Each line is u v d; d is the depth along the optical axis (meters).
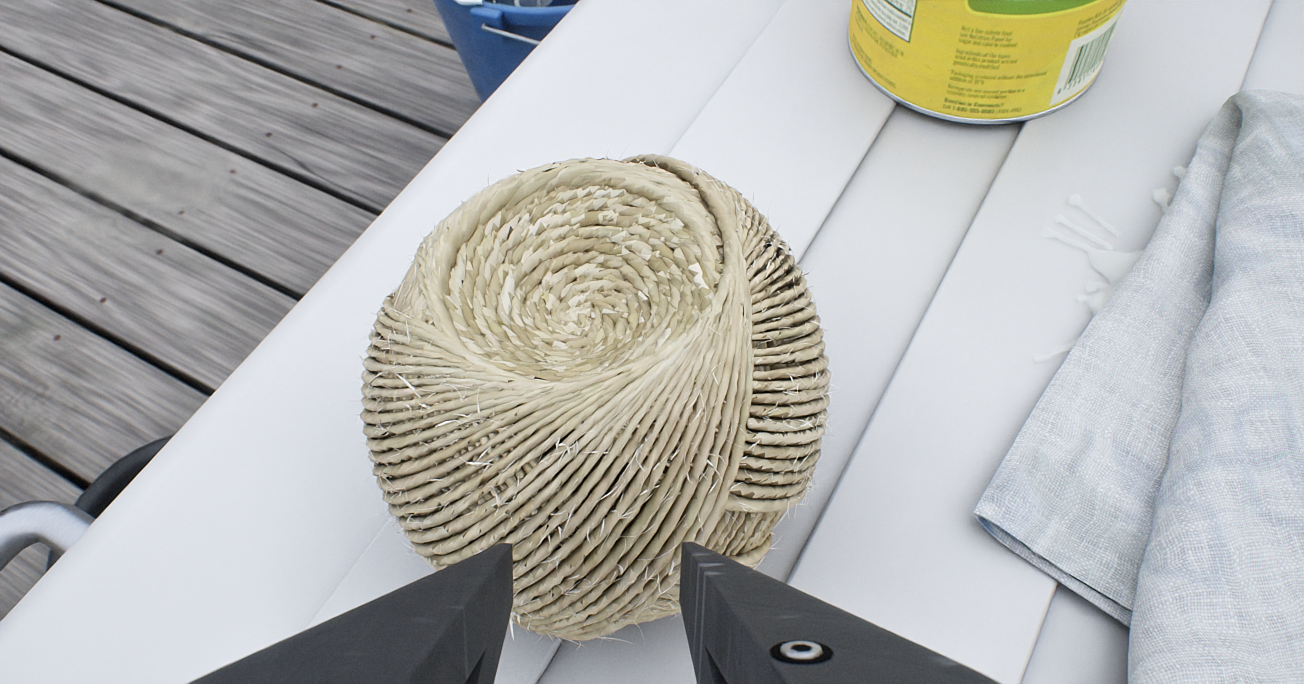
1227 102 0.275
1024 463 0.218
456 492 0.159
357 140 1.111
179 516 0.234
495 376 0.154
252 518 0.233
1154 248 0.245
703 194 0.176
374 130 1.118
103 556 0.230
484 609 0.122
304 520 0.231
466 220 0.173
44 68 1.235
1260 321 0.224
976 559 0.213
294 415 0.248
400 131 1.114
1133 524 0.212
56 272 1.028
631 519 0.156
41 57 1.230
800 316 0.171
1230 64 0.293
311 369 0.256
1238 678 0.184
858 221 0.272
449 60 1.177
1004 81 0.272
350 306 0.266
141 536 0.232
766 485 0.169
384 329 0.174
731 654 0.111
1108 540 0.211
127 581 0.226
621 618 0.173
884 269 0.262
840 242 0.268
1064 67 0.272
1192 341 0.229
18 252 1.047
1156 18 0.306
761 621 0.106
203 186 1.085
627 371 0.152
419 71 1.169
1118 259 0.254
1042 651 0.204
